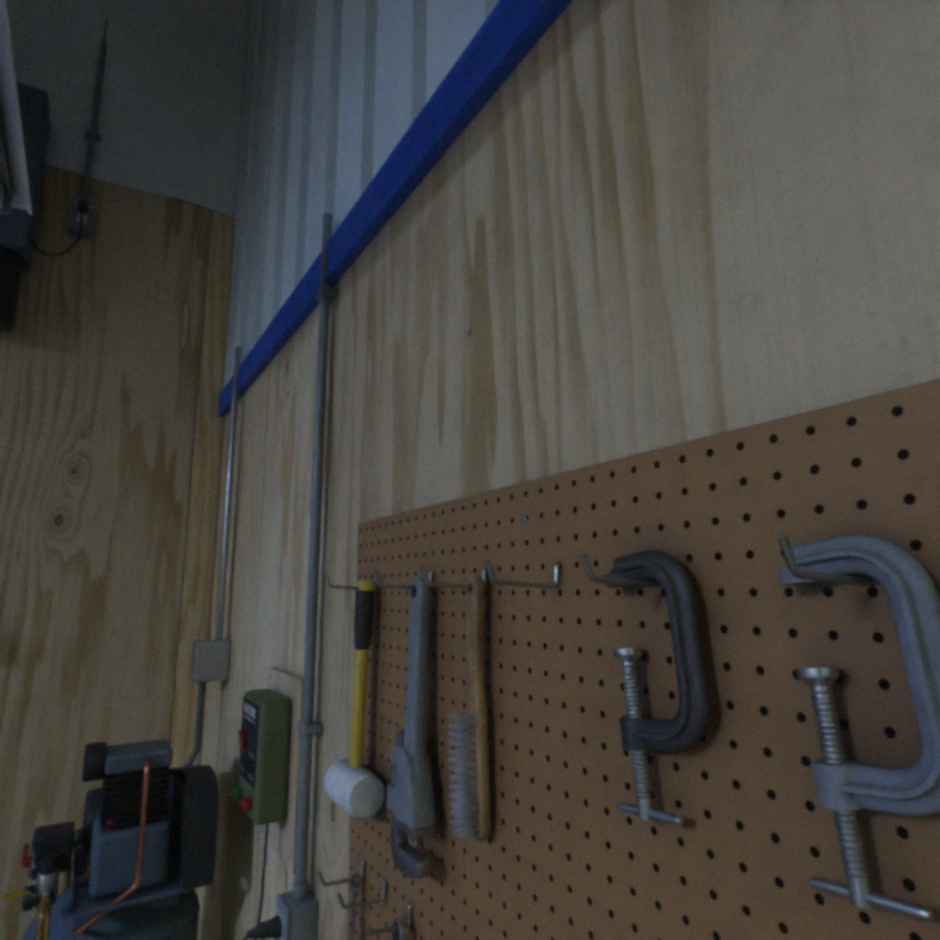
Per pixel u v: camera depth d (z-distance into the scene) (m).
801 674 0.364
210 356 2.446
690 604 0.443
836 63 0.443
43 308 2.173
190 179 2.513
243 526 1.964
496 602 0.680
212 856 1.441
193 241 2.484
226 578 2.115
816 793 0.375
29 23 2.272
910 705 0.338
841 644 0.371
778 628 0.405
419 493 0.940
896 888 0.335
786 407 0.451
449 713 0.742
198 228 2.502
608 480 0.551
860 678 0.360
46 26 2.304
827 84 0.448
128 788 1.442
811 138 0.454
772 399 0.461
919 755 0.332
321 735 1.199
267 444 1.793
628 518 0.526
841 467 0.381
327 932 1.084
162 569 2.237
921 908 0.310
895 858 0.337
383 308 1.133
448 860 0.714
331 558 1.245
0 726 1.930
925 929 0.323
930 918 0.307
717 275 0.514
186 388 2.380
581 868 0.535
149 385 2.313
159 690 2.171
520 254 0.766
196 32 2.602
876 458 0.364
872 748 0.352
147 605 2.193
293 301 1.592
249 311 2.209
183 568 2.285
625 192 0.617
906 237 0.393
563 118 0.717
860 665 0.361
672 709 0.470
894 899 0.320
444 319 0.923
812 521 0.393
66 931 1.391
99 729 2.062
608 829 0.513
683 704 0.430
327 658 1.211
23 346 2.124
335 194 1.452
